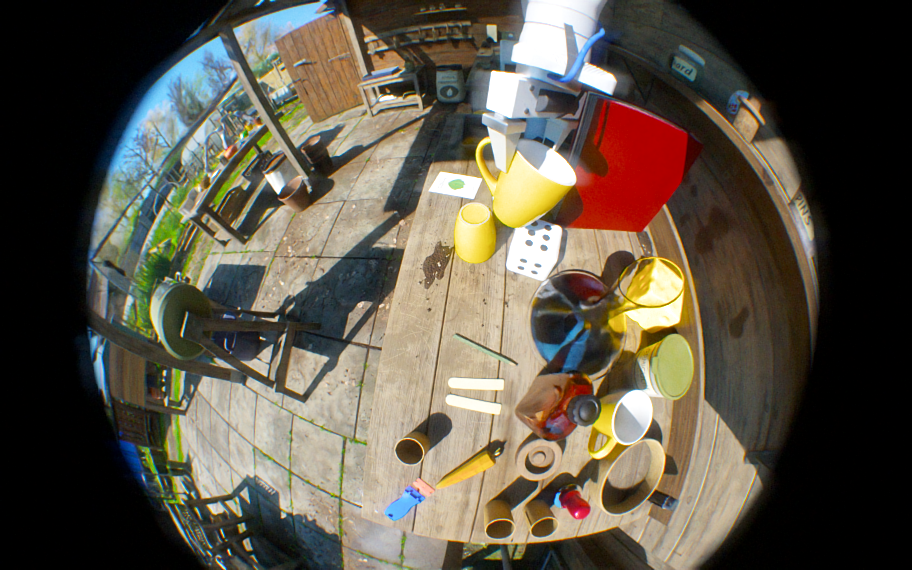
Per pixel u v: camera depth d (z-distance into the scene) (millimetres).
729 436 113
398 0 978
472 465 310
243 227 1901
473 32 1480
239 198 1648
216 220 1312
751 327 134
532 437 333
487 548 700
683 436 233
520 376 385
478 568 630
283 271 1530
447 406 377
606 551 287
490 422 359
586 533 227
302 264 1531
